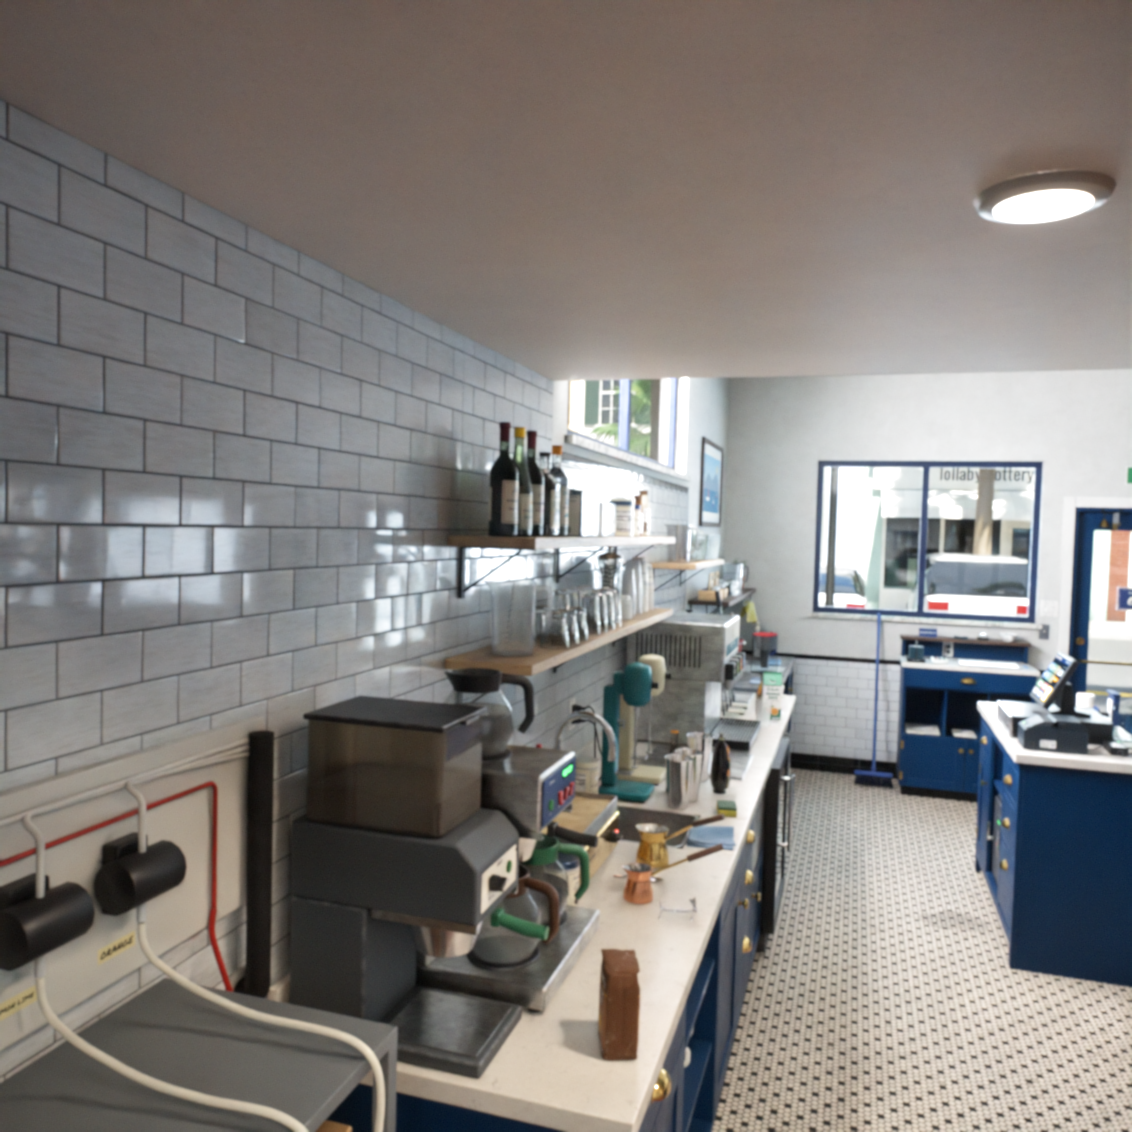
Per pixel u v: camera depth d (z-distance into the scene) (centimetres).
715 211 144.4
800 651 729.1
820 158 123.0
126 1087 114.3
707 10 88.7
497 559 273.2
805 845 553.5
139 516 136.3
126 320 132.5
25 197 115.8
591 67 100.3
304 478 176.5
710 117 111.7
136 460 135.3
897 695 708.2
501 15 90.6
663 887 250.1
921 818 612.9
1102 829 389.2
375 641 205.2
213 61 101.3
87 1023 130.7
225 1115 109.5
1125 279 175.6
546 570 317.0
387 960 175.4
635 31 92.8
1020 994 379.3
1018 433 677.2
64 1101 111.3
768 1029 347.3
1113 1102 307.9
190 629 147.7
